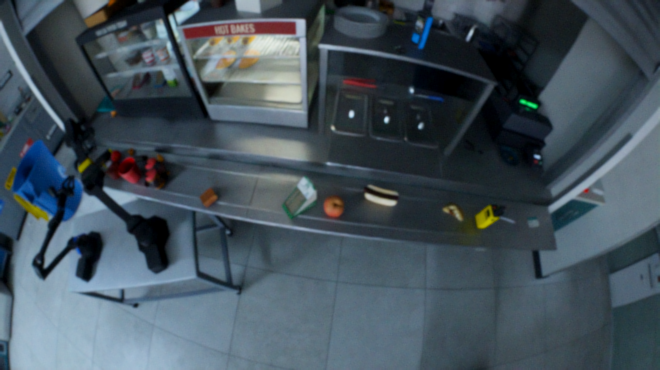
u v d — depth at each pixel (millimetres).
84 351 951
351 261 1670
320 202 959
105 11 557
